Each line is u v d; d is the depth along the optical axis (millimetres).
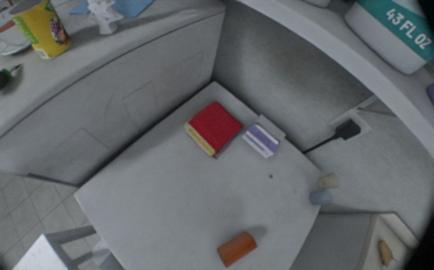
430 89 108
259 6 147
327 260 607
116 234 381
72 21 309
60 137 290
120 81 334
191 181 484
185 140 548
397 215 458
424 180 325
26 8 160
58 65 235
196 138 544
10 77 200
